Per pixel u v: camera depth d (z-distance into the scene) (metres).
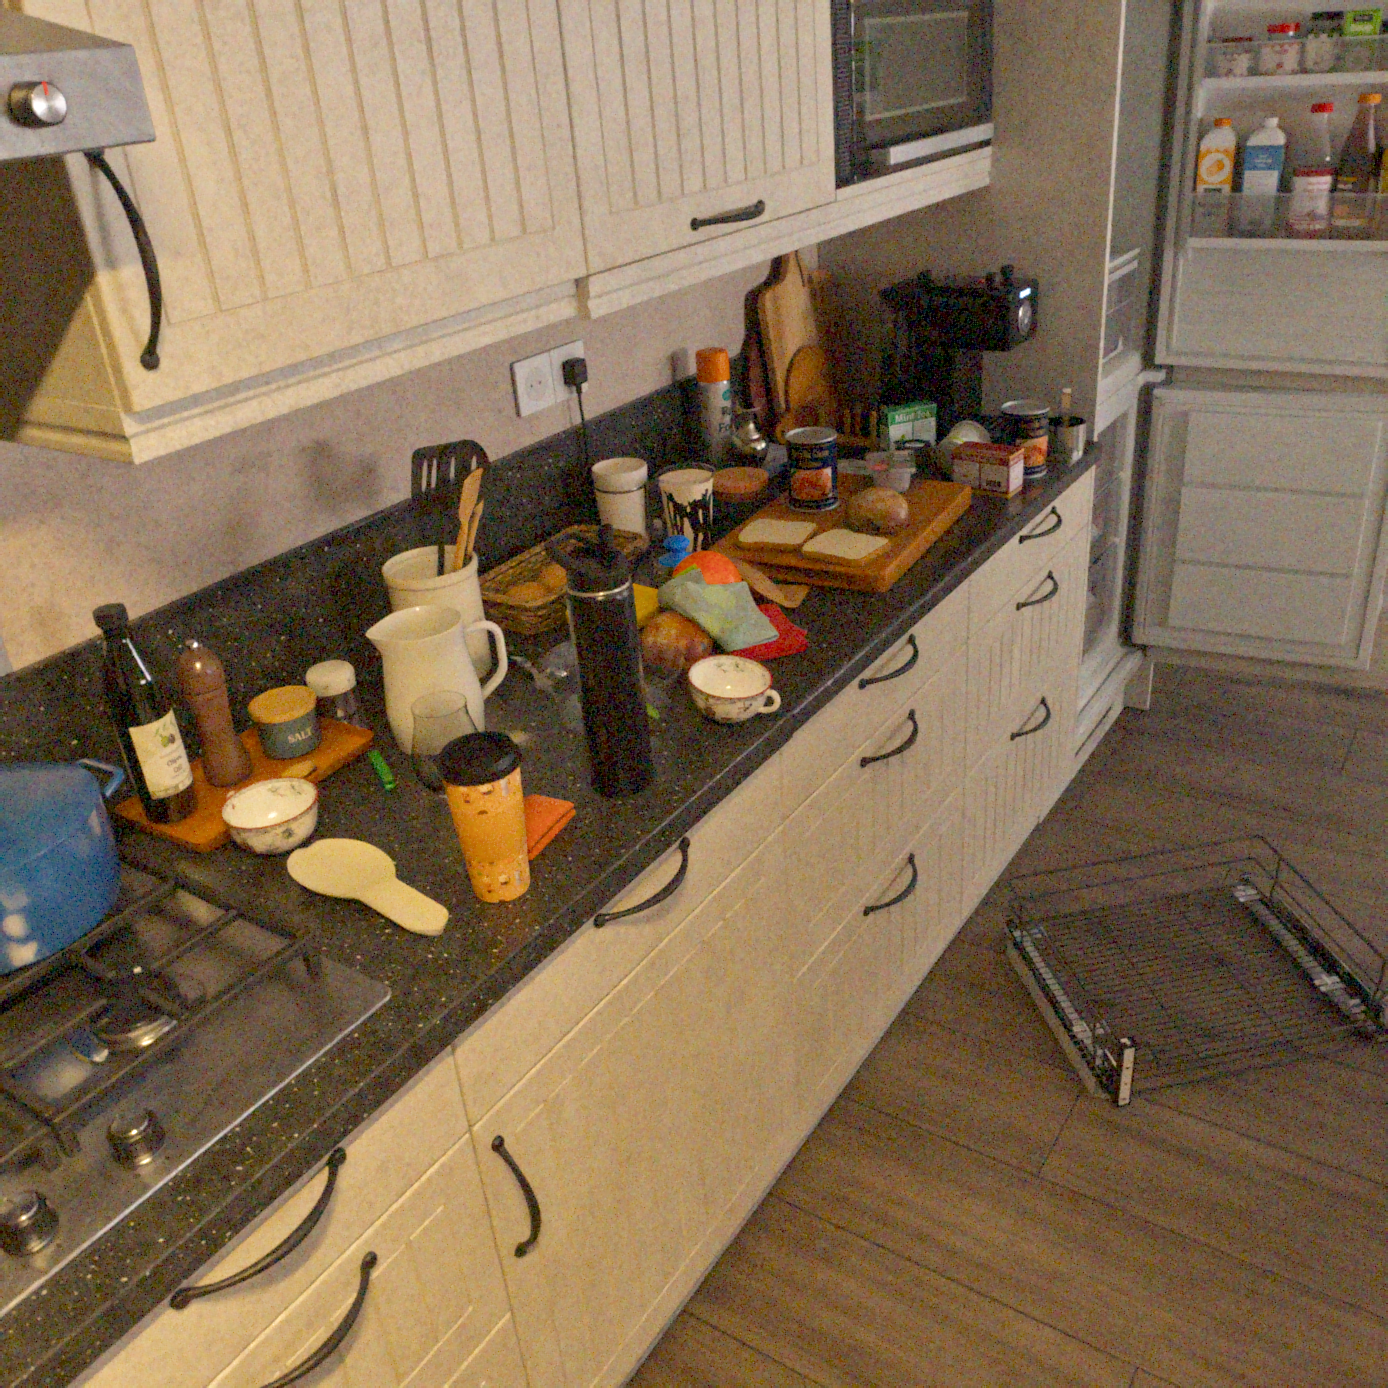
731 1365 1.778
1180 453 2.910
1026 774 2.516
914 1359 1.765
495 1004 1.220
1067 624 2.543
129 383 1.017
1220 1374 1.710
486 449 1.909
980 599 2.099
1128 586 3.170
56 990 1.184
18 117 0.783
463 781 1.185
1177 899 2.619
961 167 2.224
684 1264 1.682
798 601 1.858
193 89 1.009
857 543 1.921
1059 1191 1.998
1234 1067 2.199
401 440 1.764
